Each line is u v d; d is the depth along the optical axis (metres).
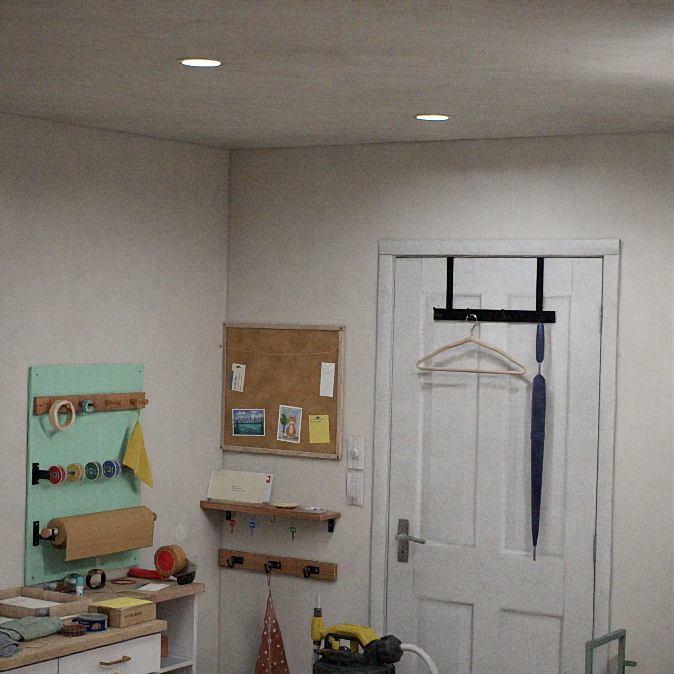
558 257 5.238
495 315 5.320
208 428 5.865
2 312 4.953
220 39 3.494
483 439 5.351
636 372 5.050
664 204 4.999
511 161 5.291
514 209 5.285
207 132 5.367
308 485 5.736
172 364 5.675
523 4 3.015
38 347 5.093
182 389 5.728
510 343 5.309
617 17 3.123
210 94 4.404
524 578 5.267
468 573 5.382
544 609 5.228
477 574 5.363
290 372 5.763
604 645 5.095
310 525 5.731
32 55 3.786
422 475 5.493
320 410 5.692
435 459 5.456
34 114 4.974
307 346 5.722
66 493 5.205
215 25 3.321
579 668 5.159
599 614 5.105
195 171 5.755
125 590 5.220
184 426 5.744
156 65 3.896
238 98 4.473
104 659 4.519
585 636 5.148
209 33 3.420
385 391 5.545
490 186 5.334
